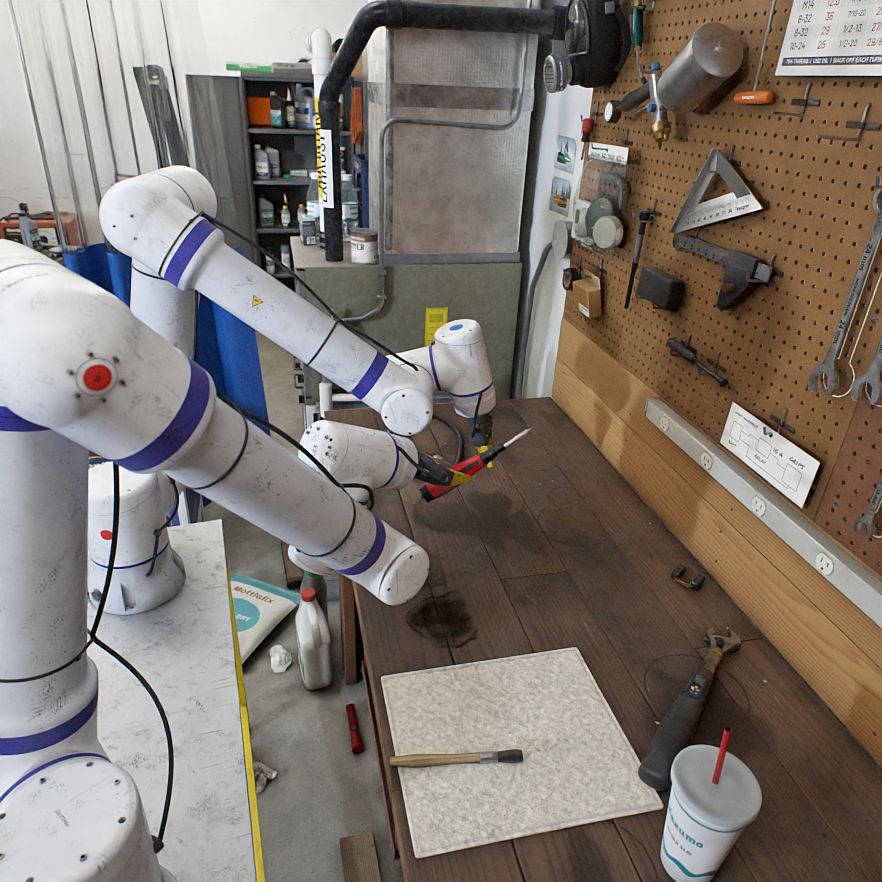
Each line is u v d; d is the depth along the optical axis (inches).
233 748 45.11
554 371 84.20
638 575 53.32
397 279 85.34
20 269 23.60
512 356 94.22
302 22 194.21
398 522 58.43
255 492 29.43
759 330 46.05
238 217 194.53
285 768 78.06
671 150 54.62
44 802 29.85
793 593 44.72
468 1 73.26
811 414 42.01
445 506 60.92
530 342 91.66
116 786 30.64
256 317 46.76
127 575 54.83
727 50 44.29
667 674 44.38
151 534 54.73
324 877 67.60
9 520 27.53
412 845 33.81
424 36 73.91
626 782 37.13
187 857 38.74
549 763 37.99
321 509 32.75
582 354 73.77
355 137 181.03
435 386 55.20
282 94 200.57
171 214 43.93
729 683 43.90
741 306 47.79
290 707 85.62
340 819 72.95
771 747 39.71
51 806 29.70
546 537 57.46
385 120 77.45
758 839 34.77
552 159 80.15
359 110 177.54
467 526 58.31
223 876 37.90
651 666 44.94
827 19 37.75
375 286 85.13
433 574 52.45
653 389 59.91
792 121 41.81
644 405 61.70
